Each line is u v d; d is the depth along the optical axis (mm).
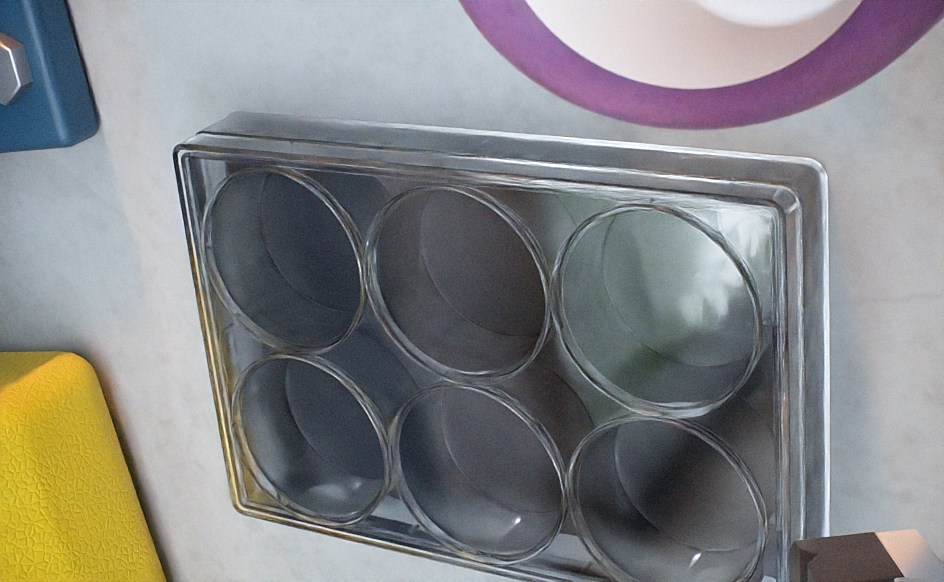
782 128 272
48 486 358
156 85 340
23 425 353
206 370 365
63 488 362
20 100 345
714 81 105
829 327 281
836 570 174
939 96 255
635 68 105
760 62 104
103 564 371
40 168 368
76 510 365
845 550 179
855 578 171
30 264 382
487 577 345
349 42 311
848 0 103
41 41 337
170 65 336
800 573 182
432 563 351
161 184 350
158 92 341
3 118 350
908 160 262
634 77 105
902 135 261
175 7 330
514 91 296
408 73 306
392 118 312
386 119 313
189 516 387
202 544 388
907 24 106
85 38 346
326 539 365
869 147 265
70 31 343
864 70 108
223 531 383
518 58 108
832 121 267
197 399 370
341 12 309
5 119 350
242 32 323
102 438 373
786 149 273
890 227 268
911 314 272
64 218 370
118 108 348
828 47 106
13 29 338
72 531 363
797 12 81
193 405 371
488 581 345
